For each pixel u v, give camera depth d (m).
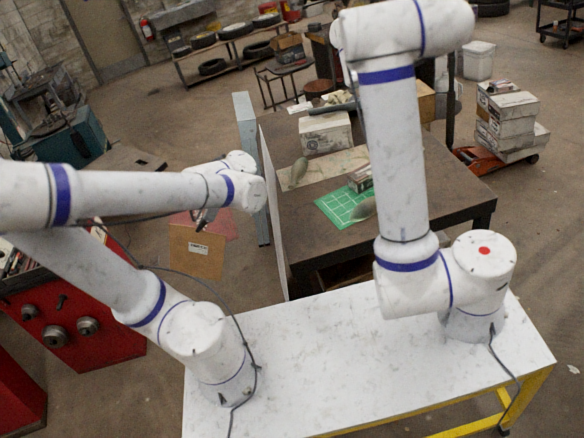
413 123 0.735
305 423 0.931
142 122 4.571
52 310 1.592
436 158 1.592
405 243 0.837
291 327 1.168
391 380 0.969
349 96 2.173
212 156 3.460
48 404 1.807
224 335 0.887
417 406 0.900
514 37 4.238
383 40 0.662
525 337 0.960
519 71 3.512
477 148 2.470
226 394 0.977
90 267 0.775
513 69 3.569
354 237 1.347
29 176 0.527
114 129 4.638
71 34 5.917
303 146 1.792
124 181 0.679
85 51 6.164
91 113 3.668
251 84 4.684
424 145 1.685
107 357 1.886
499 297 0.886
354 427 0.915
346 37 0.666
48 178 0.550
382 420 0.913
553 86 3.163
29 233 0.652
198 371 0.900
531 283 1.764
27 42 5.374
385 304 0.886
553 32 3.769
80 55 6.169
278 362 1.084
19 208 0.510
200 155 3.529
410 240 0.831
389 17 0.649
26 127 4.326
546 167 2.372
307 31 3.554
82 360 1.857
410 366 0.986
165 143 3.922
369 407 0.927
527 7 5.118
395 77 0.690
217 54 6.213
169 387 1.777
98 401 1.779
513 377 0.884
